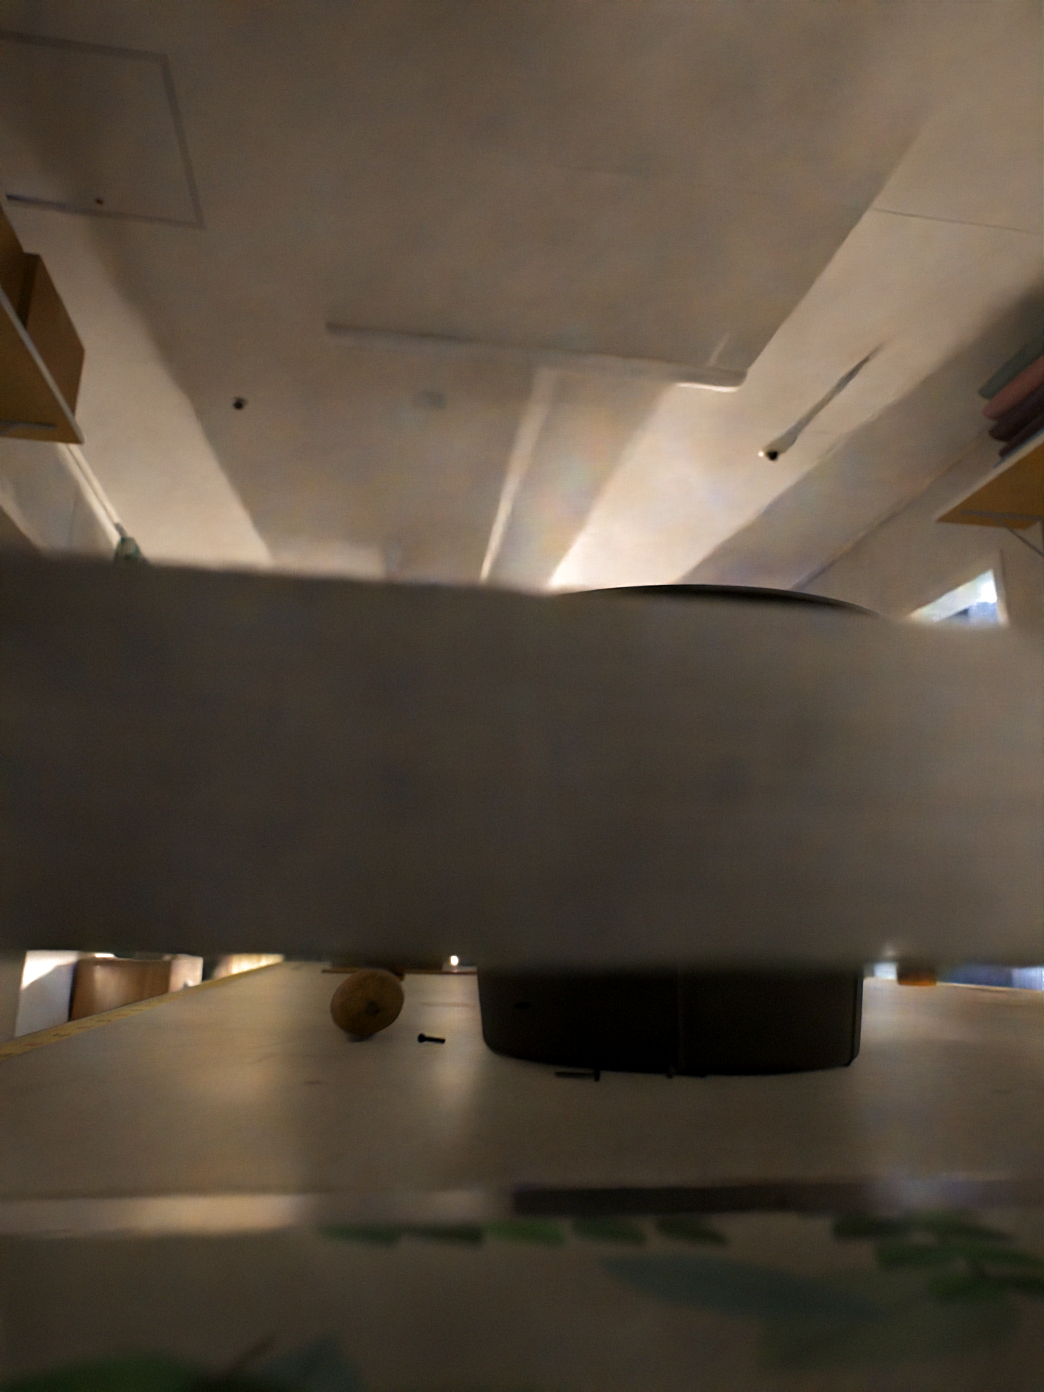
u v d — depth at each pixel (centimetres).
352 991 58.1
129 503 355.4
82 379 276.0
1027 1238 20.4
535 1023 48.1
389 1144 28.9
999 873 12.5
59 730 11.0
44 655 11.3
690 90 178.7
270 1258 18.3
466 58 173.0
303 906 11.0
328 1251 18.8
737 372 264.0
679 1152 28.5
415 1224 20.6
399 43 170.4
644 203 206.4
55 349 218.4
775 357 259.8
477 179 200.6
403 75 176.7
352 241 219.2
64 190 205.2
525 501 348.1
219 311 244.7
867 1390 13.3
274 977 138.2
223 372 271.3
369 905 11.1
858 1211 22.2
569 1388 13.2
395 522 367.7
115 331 253.6
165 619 11.6
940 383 270.5
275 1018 71.2
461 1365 13.9
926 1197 23.9
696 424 294.2
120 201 208.0
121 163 197.7
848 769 12.5
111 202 208.3
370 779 11.5
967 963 12.1
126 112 185.4
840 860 12.2
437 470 326.1
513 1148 28.6
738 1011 45.1
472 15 165.0
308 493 344.8
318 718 11.6
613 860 11.7
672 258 222.8
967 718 13.0
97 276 232.4
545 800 11.7
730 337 251.6
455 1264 18.2
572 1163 26.8
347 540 385.3
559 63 173.7
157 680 11.4
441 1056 50.3
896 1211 22.3
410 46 170.9
